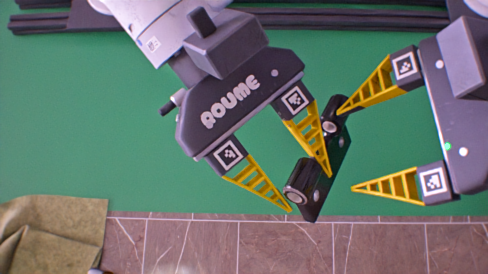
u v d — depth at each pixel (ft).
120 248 2.264
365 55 2.572
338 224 2.257
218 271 2.207
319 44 2.608
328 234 2.243
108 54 2.650
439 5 2.646
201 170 2.386
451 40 0.787
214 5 1.106
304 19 2.553
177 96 1.198
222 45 0.894
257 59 1.201
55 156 2.449
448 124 1.041
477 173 0.980
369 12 2.553
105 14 2.605
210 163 1.218
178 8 1.078
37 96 2.580
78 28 2.585
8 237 2.262
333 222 2.262
